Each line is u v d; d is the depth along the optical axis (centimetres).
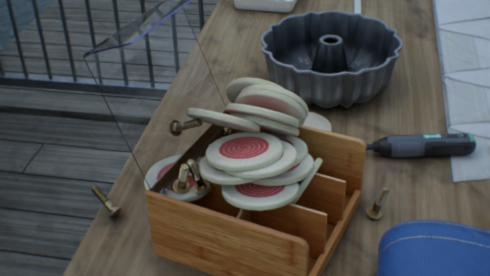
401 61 132.7
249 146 84.2
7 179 230.4
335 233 88.4
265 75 129.4
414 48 137.4
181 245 85.3
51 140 250.0
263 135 86.9
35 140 250.3
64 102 273.1
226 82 127.5
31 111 271.3
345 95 113.6
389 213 94.6
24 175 232.1
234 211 88.6
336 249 88.8
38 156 241.4
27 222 211.0
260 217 86.9
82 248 90.2
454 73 127.0
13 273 192.2
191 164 83.1
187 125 87.3
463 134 104.2
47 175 231.8
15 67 300.6
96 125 257.9
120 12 349.1
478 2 153.8
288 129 85.7
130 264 87.5
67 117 269.3
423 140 103.7
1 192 224.3
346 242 89.9
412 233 77.4
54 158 240.1
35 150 244.7
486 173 101.4
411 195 97.8
